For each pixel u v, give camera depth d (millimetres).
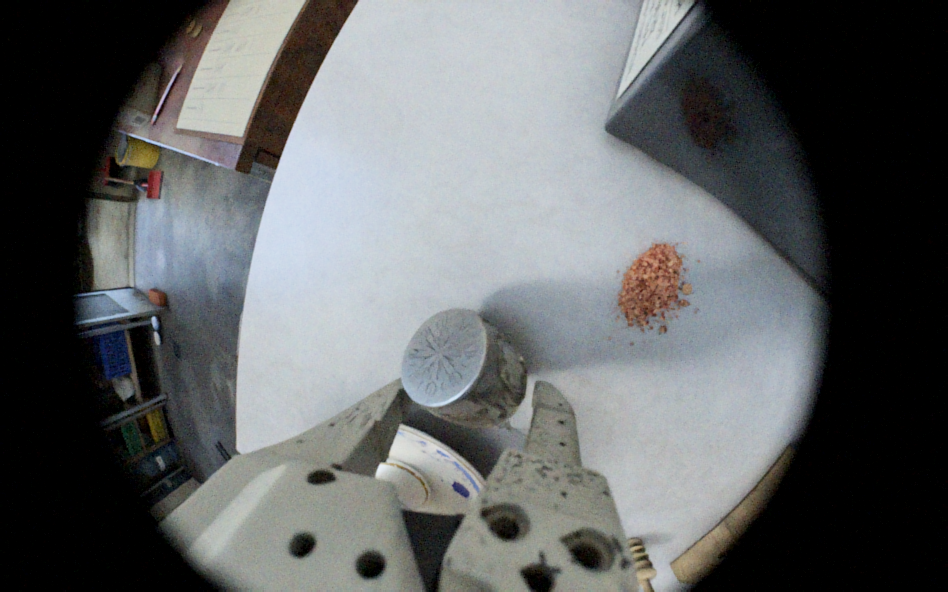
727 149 53
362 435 54
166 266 1348
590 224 97
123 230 1467
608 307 100
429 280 111
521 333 107
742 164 53
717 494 99
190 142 245
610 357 102
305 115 111
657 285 89
